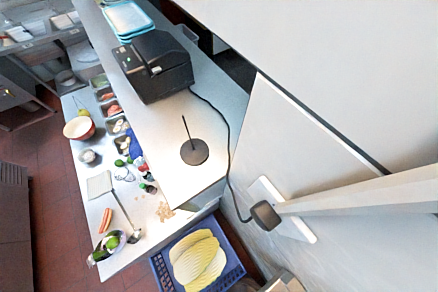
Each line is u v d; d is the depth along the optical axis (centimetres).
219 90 48.0
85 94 124.3
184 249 94.5
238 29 9.9
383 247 8.9
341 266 13.8
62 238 147.0
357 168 7.8
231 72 251.6
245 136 17.1
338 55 6.1
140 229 76.1
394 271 9.1
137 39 40.6
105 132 106.0
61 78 222.7
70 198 164.5
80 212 157.5
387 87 5.3
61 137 202.1
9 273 111.8
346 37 5.6
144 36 40.7
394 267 8.9
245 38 9.8
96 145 101.3
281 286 31.5
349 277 13.6
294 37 7.2
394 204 5.4
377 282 10.8
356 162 7.7
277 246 30.0
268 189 17.2
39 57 178.2
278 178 15.5
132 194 85.5
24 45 160.3
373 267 10.4
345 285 14.9
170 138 40.3
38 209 160.2
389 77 5.2
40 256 140.7
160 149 38.9
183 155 36.4
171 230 76.6
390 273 9.4
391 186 5.4
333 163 8.9
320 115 8.0
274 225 17.7
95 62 132.4
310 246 17.2
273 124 11.8
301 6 6.3
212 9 11.0
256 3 7.9
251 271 130.6
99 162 95.4
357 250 10.9
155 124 42.6
